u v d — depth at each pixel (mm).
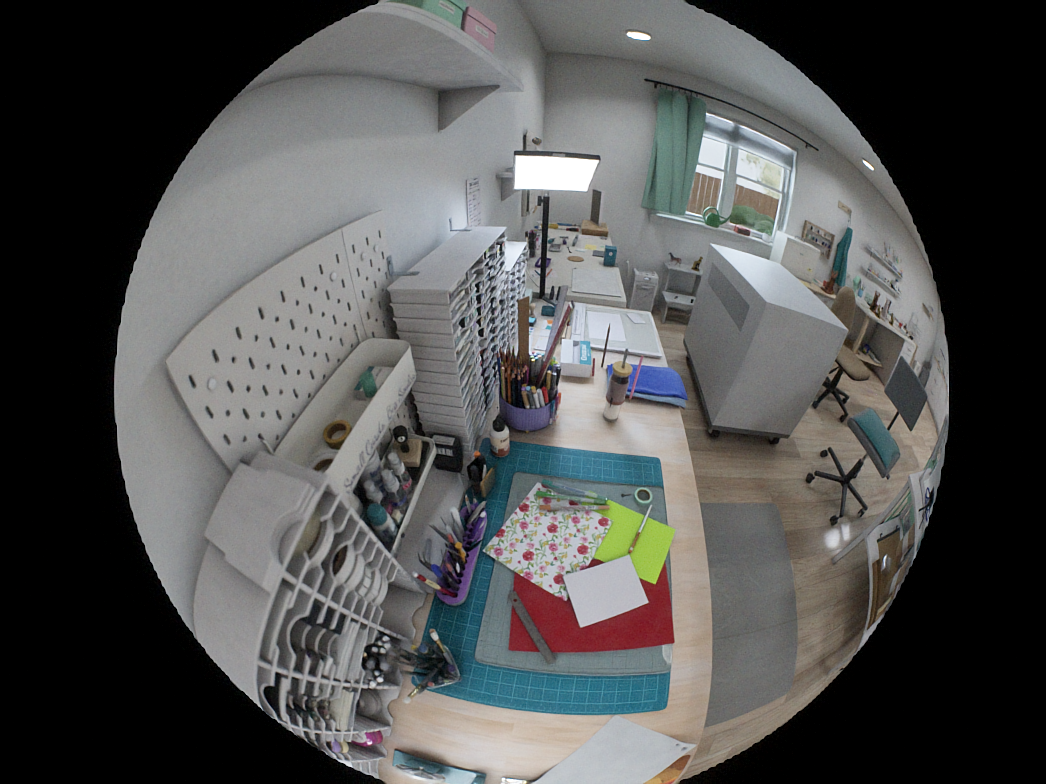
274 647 146
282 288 304
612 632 477
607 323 1292
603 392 986
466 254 631
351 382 477
